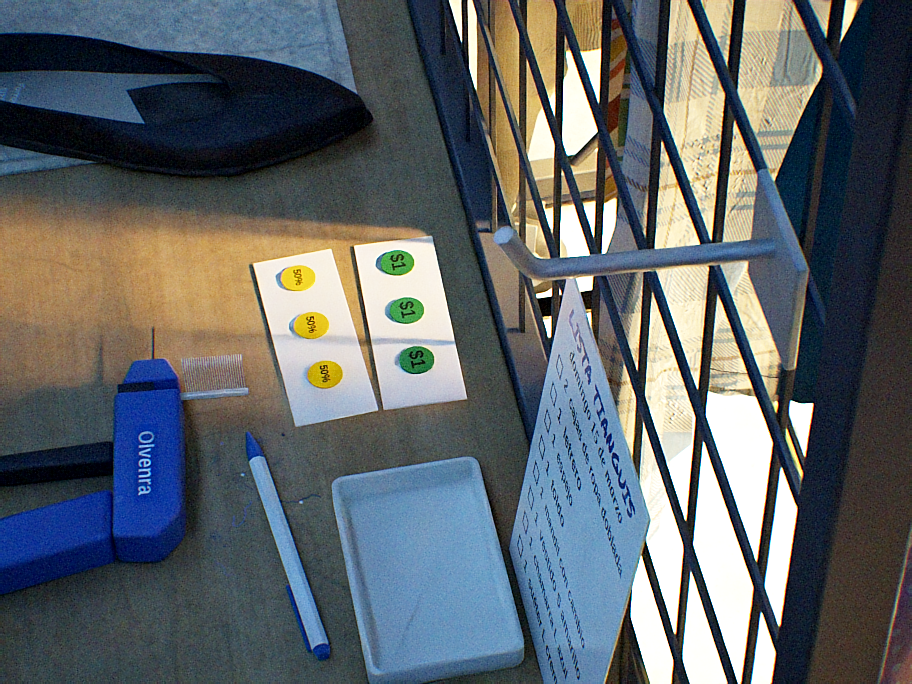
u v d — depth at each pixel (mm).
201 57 1349
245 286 1268
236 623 1120
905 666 1010
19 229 1300
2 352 1239
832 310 582
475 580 1131
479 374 1222
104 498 1142
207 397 1201
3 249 1290
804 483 636
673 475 2315
